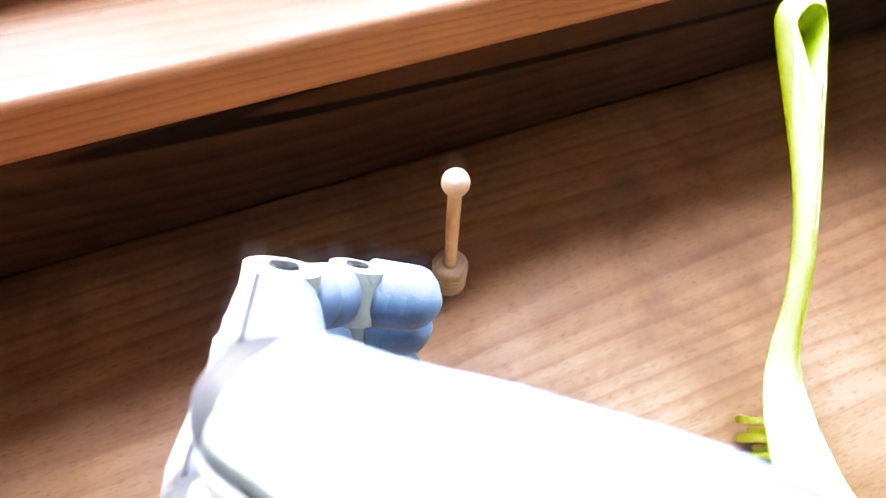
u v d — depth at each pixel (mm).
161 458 238
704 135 346
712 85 370
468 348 268
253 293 56
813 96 194
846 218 315
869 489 239
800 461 207
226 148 261
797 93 197
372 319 85
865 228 312
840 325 280
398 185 319
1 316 271
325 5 167
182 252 292
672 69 352
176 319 272
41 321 270
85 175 243
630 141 342
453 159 330
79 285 281
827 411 256
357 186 318
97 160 238
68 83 147
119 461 237
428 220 307
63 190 246
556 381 261
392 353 103
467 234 303
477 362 265
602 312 280
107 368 258
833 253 302
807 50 204
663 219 311
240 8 165
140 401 251
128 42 156
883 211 318
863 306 286
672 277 292
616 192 320
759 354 270
